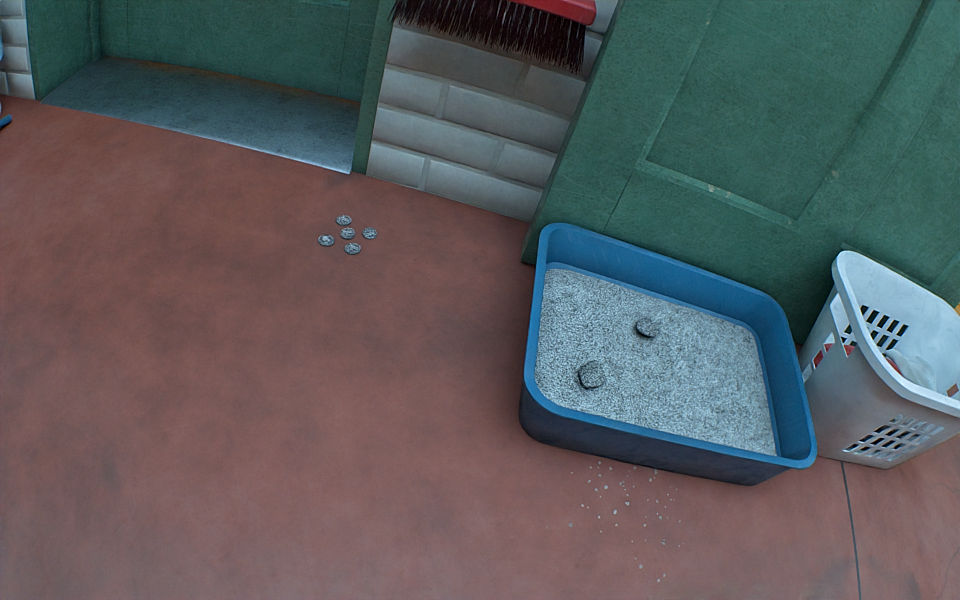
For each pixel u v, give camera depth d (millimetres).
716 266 903
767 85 675
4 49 837
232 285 772
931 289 863
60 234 734
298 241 863
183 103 1036
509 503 664
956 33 513
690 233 863
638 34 650
